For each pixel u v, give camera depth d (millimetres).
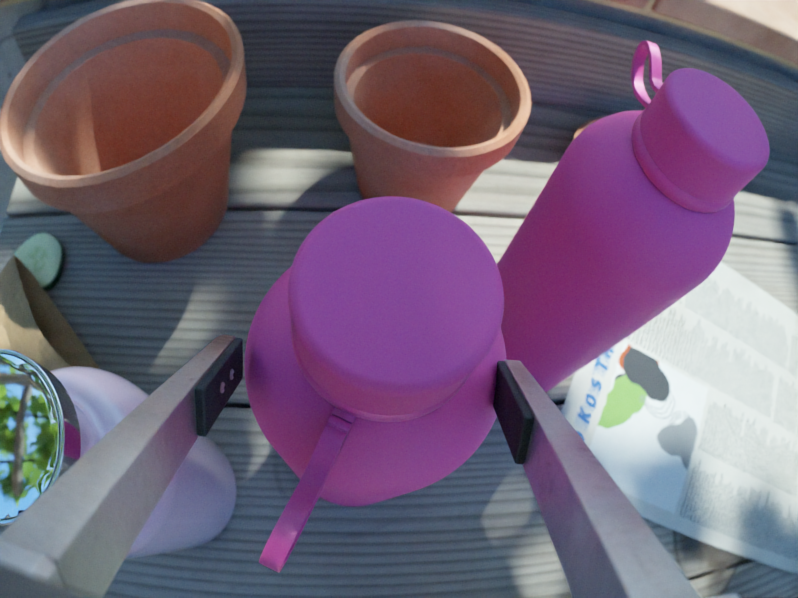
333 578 272
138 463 75
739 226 405
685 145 134
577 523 74
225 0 310
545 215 195
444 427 123
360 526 286
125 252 312
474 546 288
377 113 344
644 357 345
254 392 131
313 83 394
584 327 210
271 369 125
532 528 295
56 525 54
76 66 262
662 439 323
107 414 146
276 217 352
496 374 133
